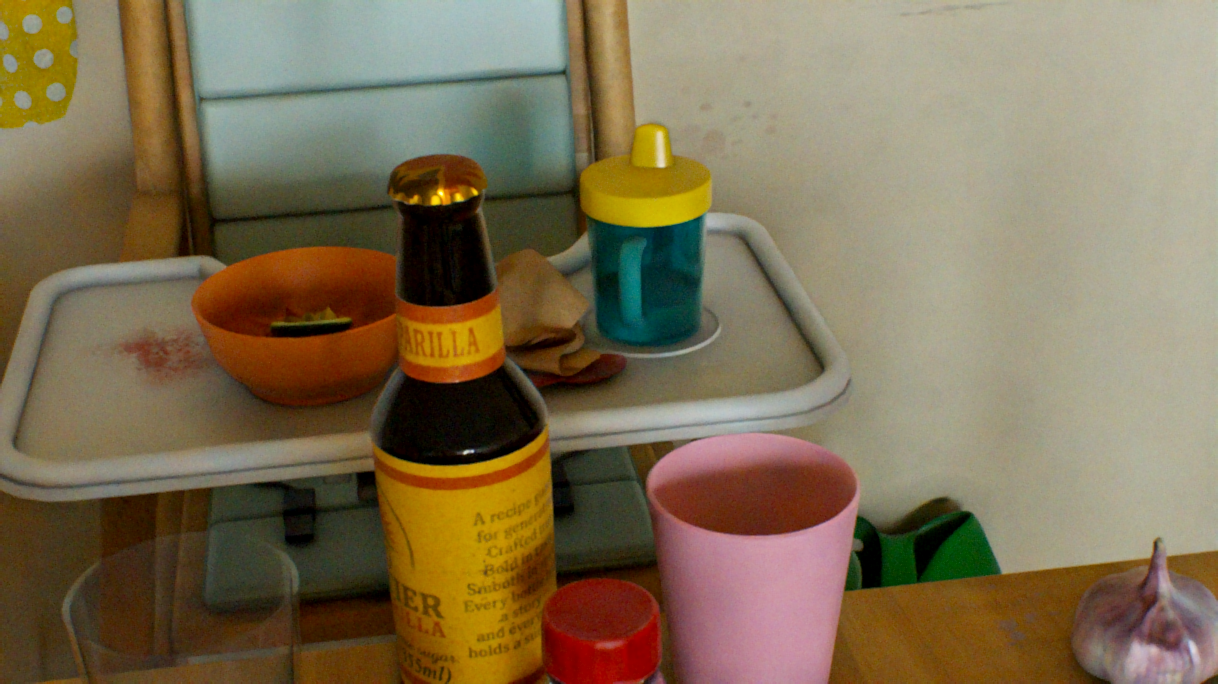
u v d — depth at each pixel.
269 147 1.344
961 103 1.732
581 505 1.228
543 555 0.642
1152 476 1.944
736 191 1.735
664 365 1.045
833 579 0.648
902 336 1.828
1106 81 1.746
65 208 1.644
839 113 1.718
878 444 1.876
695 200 1.032
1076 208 1.797
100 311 1.137
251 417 1.003
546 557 0.645
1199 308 1.866
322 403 1.011
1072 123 1.759
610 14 1.357
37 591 1.801
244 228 1.358
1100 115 1.760
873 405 1.856
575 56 1.376
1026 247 1.807
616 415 0.971
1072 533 1.960
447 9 1.336
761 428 0.984
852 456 1.878
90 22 1.579
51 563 1.790
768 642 0.647
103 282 1.173
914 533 1.884
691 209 1.032
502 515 0.620
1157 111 1.767
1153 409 1.909
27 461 0.942
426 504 0.616
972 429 1.886
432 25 1.337
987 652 0.740
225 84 1.327
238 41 1.320
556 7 1.347
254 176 1.348
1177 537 1.983
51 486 0.939
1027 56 1.723
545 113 1.366
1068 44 1.724
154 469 0.941
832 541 0.636
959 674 0.727
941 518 1.875
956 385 1.861
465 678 0.645
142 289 1.166
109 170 1.635
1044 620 0.759
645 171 1.058
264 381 0.990
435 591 0.631
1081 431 1.907
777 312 1.106
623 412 0.972
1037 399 1.883
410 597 0.639
